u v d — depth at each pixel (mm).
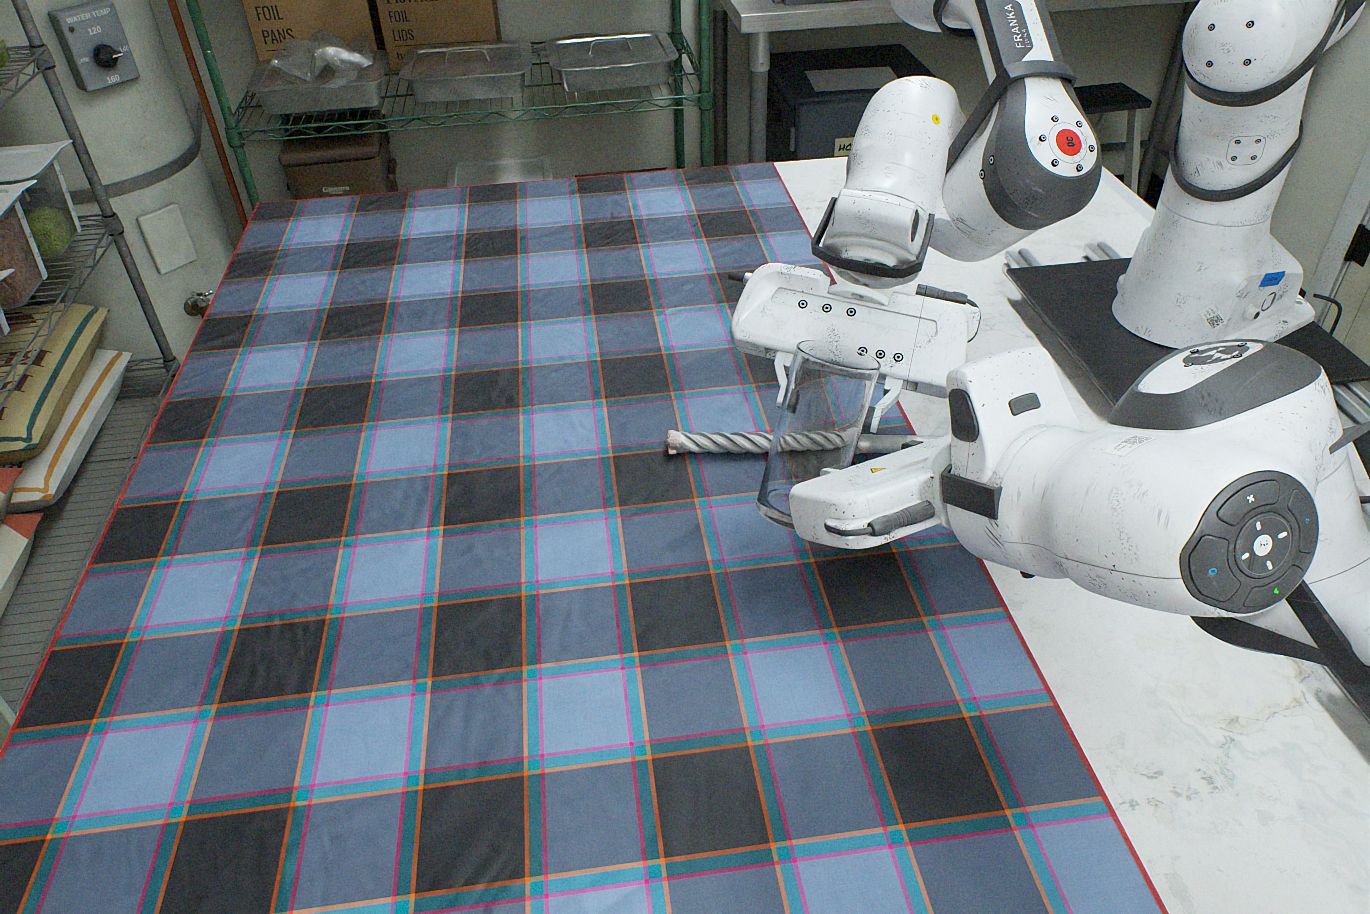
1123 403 536
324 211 1513
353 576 903
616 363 1164
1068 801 708
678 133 3072
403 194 1553
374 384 1144
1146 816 699
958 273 1312
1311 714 761
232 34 2755
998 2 821
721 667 810
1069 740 748
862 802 712
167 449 1058
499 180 2877
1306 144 2723
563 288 1307
